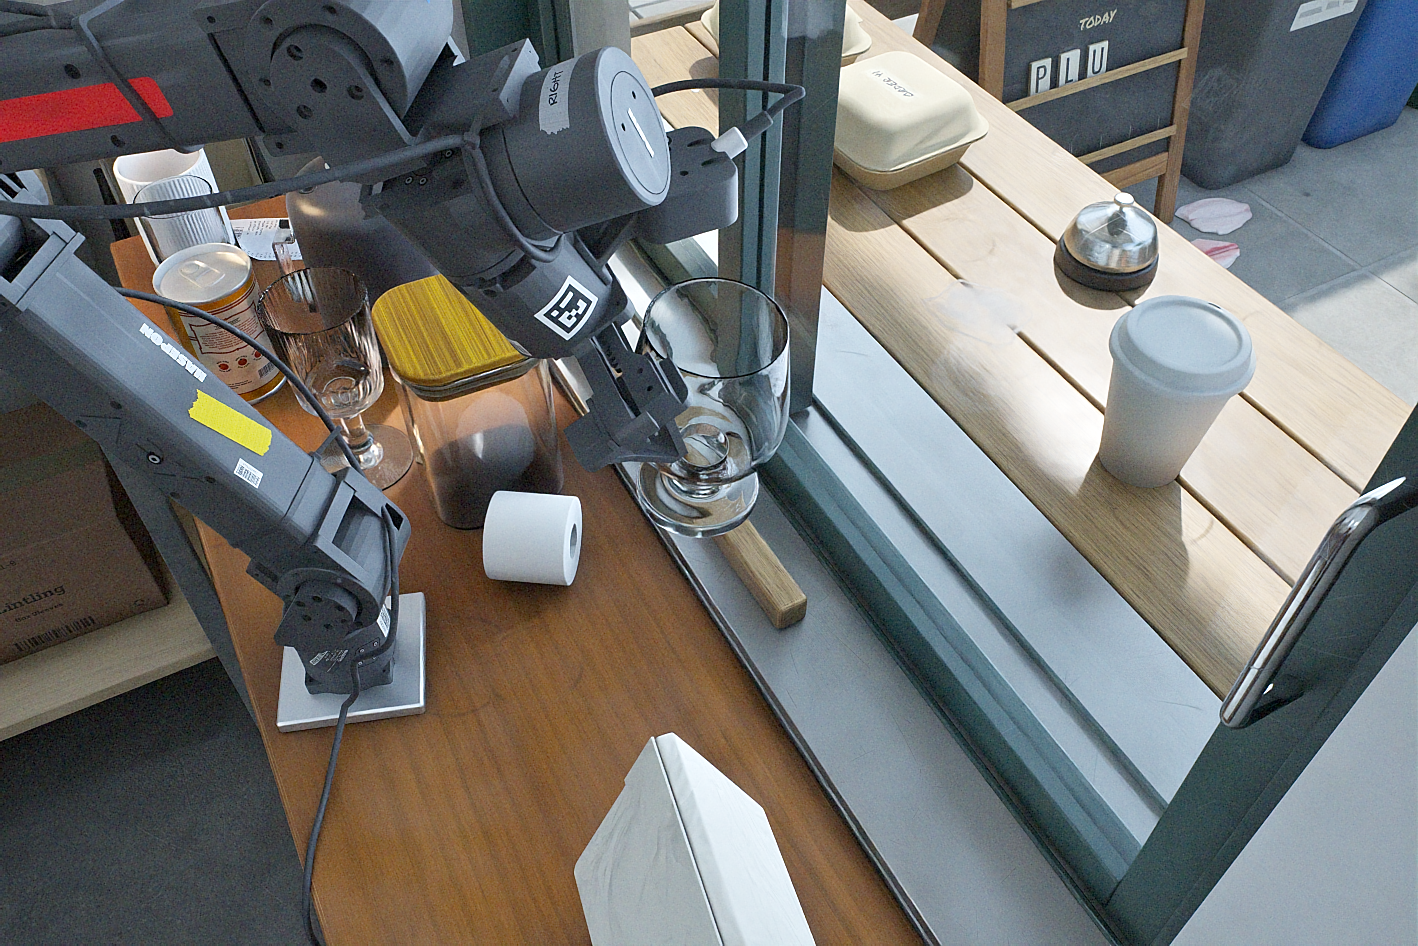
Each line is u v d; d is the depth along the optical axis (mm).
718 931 469
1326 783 326
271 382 954
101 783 1767
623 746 741
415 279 929
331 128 430
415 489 889
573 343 536
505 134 441
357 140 432
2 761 1793
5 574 1518
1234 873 378
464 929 663
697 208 515
